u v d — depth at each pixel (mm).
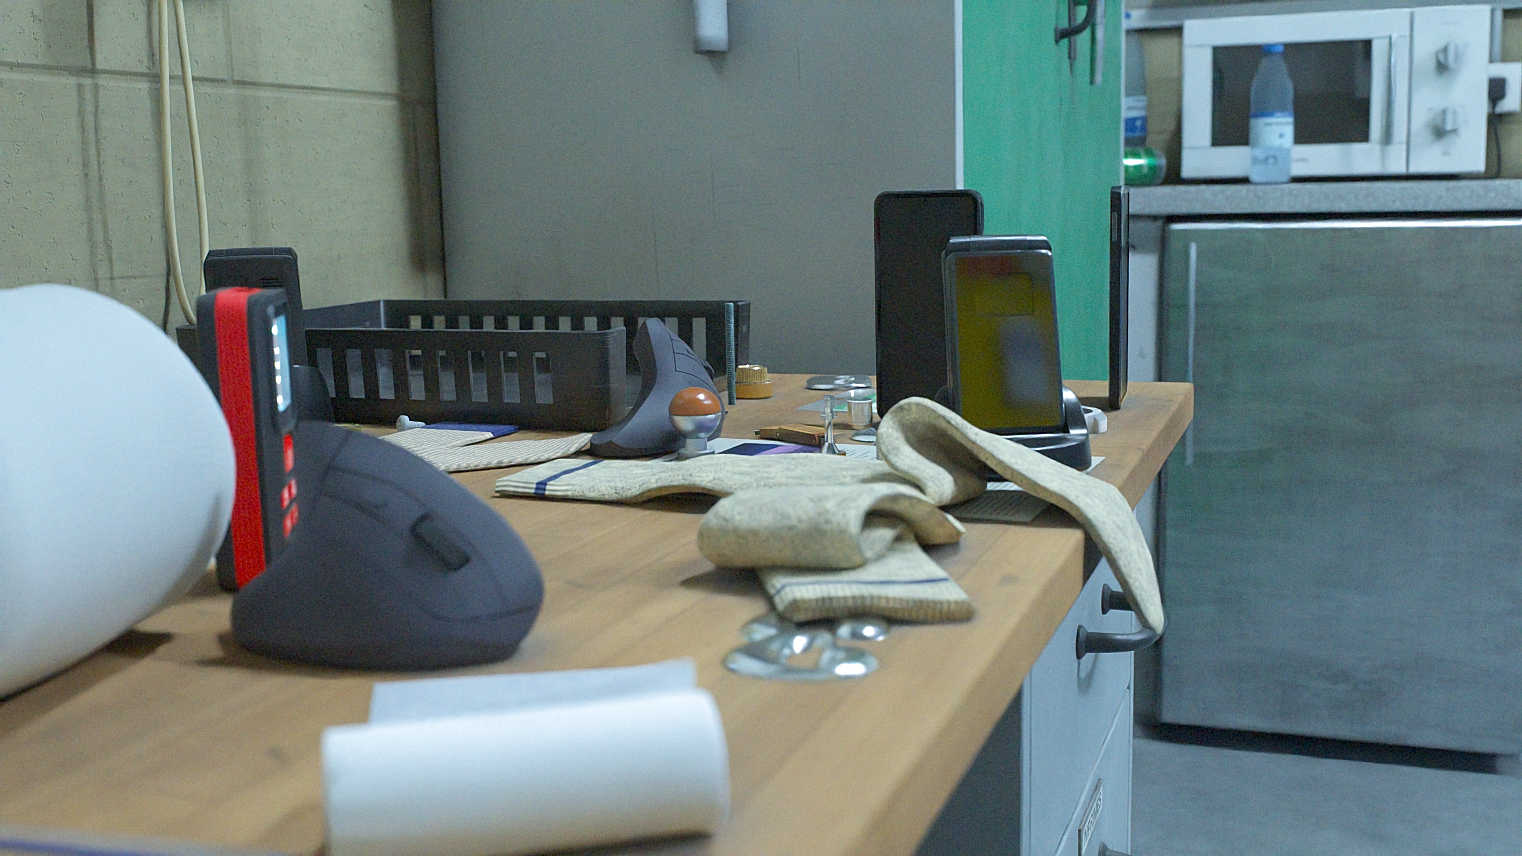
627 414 900
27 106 974
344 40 1283
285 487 583
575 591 573
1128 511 703
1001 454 676
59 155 1001
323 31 1257
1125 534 676
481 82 1390
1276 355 2285
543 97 1369
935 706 437
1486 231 2154
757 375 1088
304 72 1236
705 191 1326
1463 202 2160
